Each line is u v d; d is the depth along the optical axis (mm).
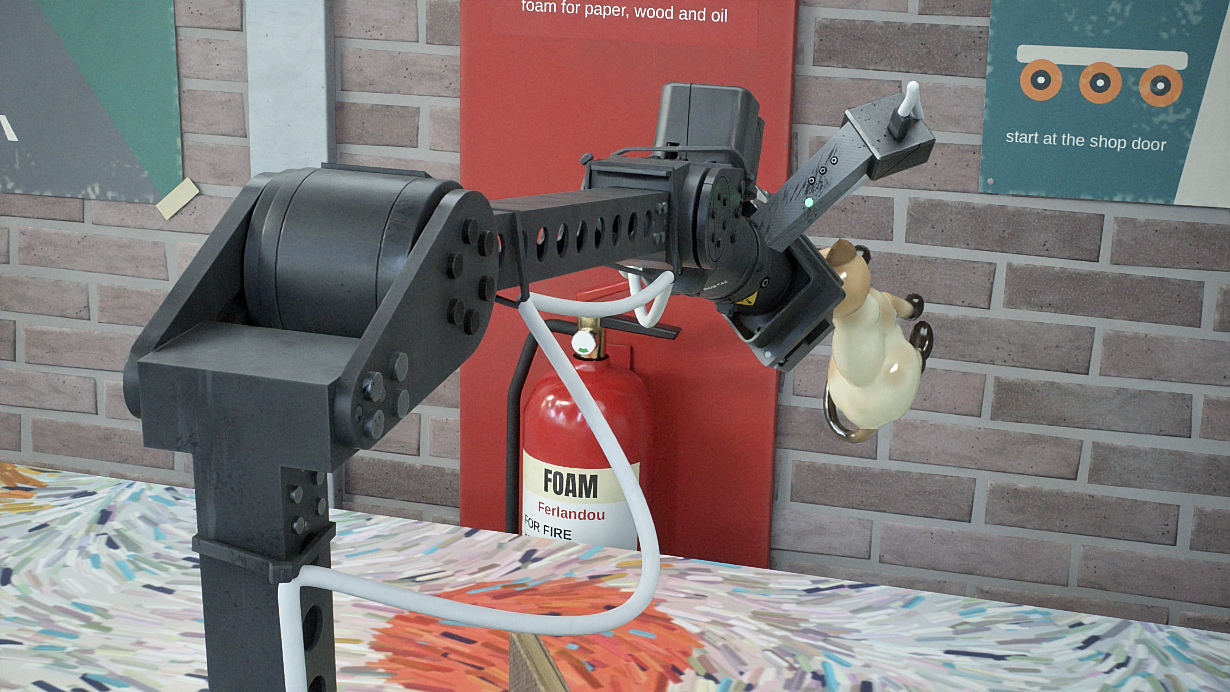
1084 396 2021
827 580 1879
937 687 1657
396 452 2269
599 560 1914
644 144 2062
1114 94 1924
